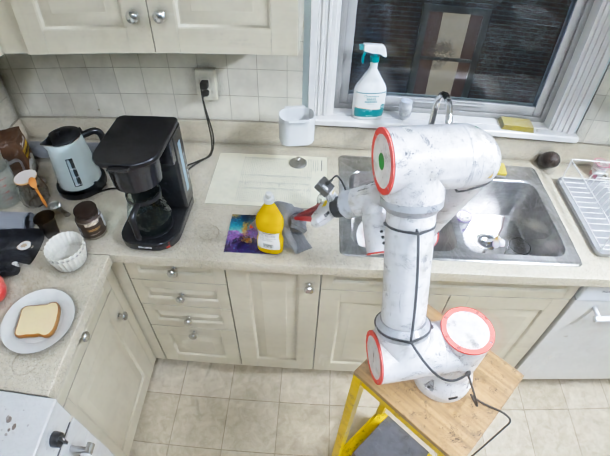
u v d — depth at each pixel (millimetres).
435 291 1428
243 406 1870
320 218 1170
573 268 1289
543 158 1615
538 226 1520
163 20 1041
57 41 1114
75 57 1481
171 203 1376
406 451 1512
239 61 1476
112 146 1123
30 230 1321
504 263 1300
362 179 1624
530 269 1284
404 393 991
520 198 1631
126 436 1581
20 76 1539
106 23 1084
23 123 1682
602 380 1955
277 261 1289
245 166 1609
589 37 1328
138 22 1073
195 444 1745
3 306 1143
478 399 971
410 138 677
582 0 1298
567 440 1755
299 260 1294
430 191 697
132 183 1125
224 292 1494
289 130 1426
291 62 1470
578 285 1284
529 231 1580
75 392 1199
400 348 826
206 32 1089
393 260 777
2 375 998
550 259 1311
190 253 1303
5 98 1574
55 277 1223
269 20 1061
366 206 1085
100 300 1351
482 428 930
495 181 1595
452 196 841
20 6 1041
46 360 1035
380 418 1698
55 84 1562
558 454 1714
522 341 1643
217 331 1692
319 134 1664
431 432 925
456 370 879
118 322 1493
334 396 1913
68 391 1160
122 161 1076
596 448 1723
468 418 947
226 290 1485
